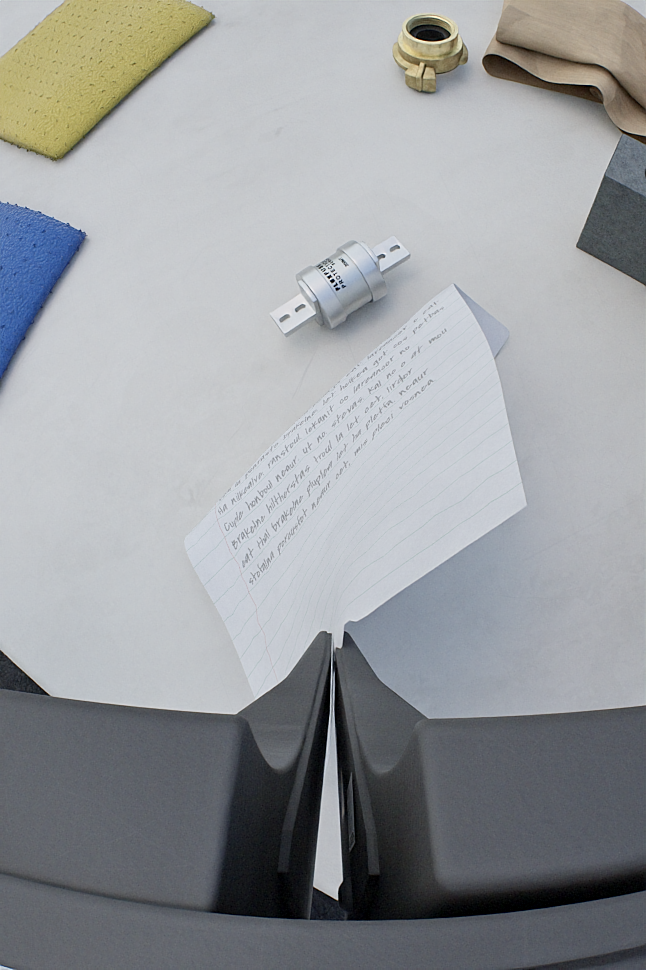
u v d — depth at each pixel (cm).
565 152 29.3
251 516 25.0
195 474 28.3
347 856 9.3
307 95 31.7
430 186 29.7
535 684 25.1
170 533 28.0
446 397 18.1
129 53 32.7
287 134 31.2
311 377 28.5
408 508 14.3
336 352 28.6
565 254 28.3
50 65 33.8
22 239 30.4
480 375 17.1
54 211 32.2
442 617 26.1
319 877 24.6
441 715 25.3
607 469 26.3
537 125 29.8
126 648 27.3
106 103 32.5
